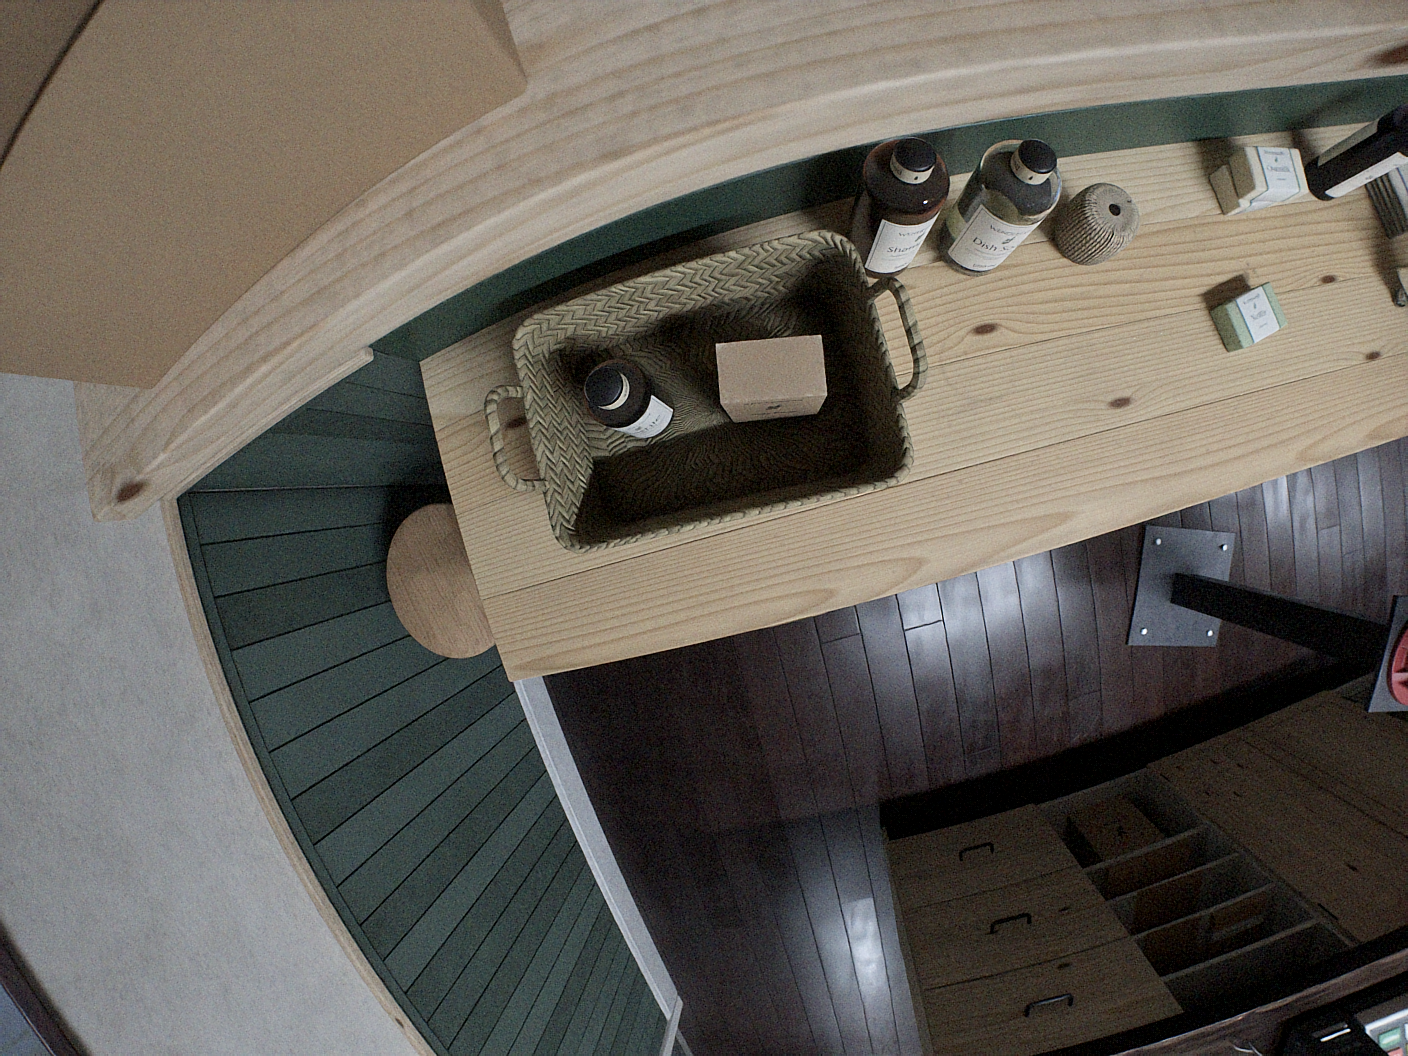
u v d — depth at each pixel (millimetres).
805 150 108
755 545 525
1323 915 540
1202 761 1090
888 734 1446
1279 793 838
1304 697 1121
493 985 935
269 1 51
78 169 58
